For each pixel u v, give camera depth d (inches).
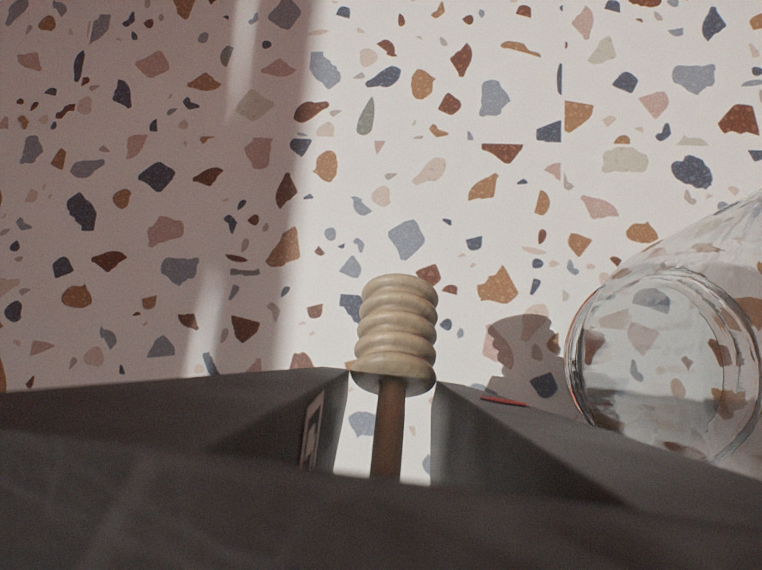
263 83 8.41
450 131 7.92
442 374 7.27
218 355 7.65
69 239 8.25
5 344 8.04
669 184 7.42
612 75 7.81
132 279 8.02
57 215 8.36
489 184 7.70
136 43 8.80
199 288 7.88
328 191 7.95
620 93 7.75
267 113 8.30
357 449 7.20
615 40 7.91
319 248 7.79
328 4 8.55
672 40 7.82
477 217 7.63
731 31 7.75
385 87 8.17
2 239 8.38
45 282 8.16
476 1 8.28
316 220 7.88
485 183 7.71
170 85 8.58
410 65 8.19
